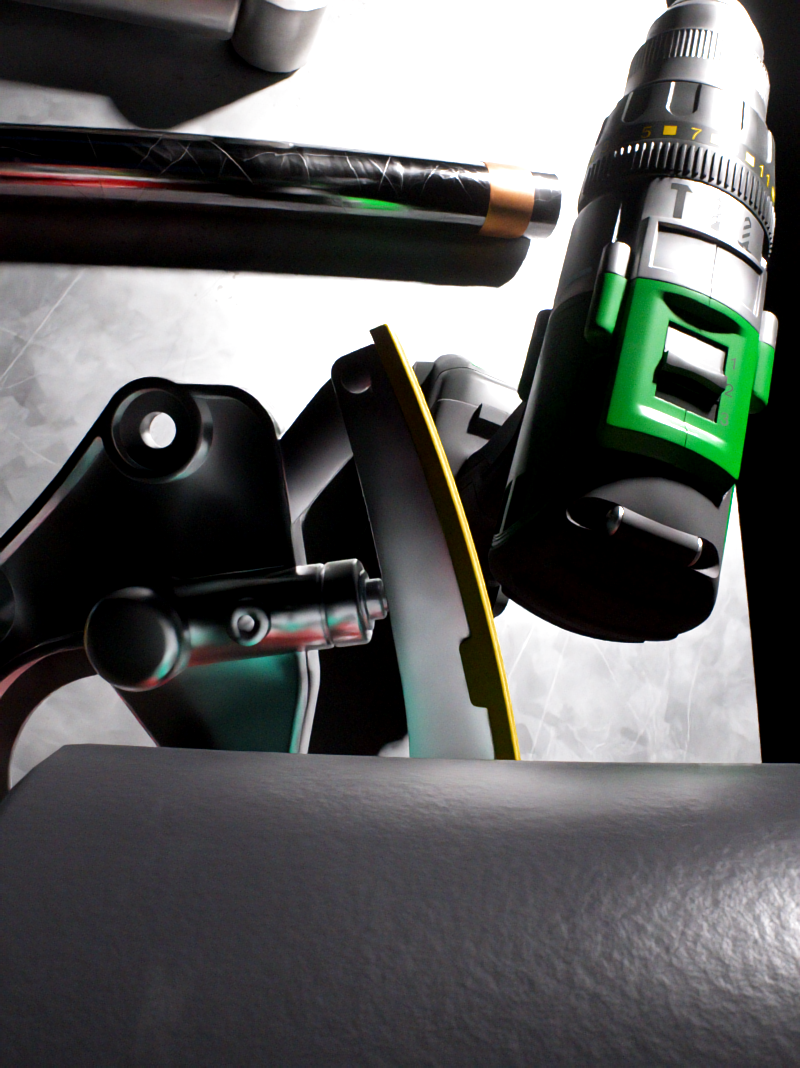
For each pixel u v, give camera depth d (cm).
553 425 25.2
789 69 188.5
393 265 49.6
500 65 55.1
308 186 45.8
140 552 16.1
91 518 16.1
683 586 24.1
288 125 50.0
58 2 45.6
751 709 49.0
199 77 49.3
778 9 192.9
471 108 53.6
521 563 24.6
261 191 45.4
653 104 28.5
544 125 54.8
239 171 44.8
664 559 23.8
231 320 46.4
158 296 45.6
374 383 14.8
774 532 157.6
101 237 45.6
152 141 43.7
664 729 47.4
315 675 15.9
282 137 49.7
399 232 50.2
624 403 24.1
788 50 190.1
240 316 46.6
